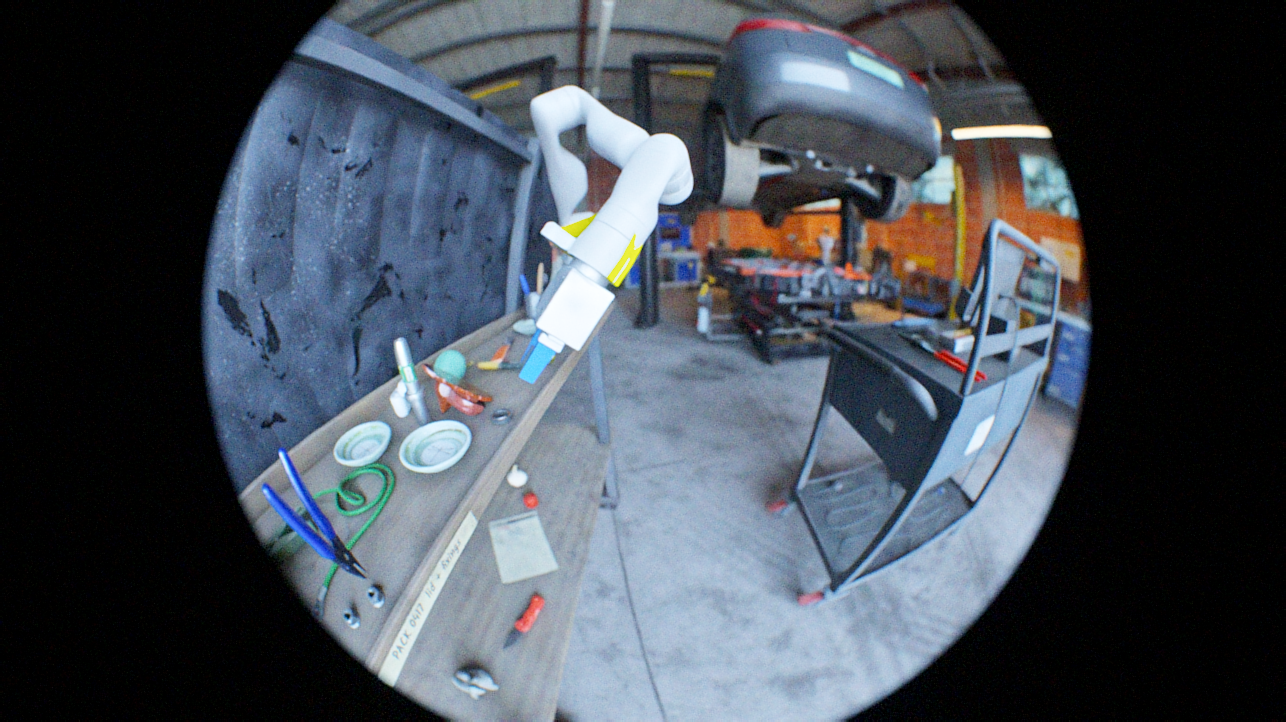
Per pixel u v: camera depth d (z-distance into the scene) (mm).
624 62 3963
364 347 329
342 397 273
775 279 1785
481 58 2985
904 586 388
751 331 2828
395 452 240
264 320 118
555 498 720
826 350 2310
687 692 284
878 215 1958
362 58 112
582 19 2533
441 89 328
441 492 202
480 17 2027
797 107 1131
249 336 90
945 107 2070
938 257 3347
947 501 514
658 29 3010
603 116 371
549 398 427
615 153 362
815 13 2000
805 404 1765
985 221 2116
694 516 1010
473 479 230
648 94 3129
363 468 192
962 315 315
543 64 2676
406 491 188
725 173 1762
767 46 985
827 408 769
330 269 235
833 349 731
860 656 222
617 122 358
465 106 419
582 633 498
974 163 1970
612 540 902
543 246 1131
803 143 1472
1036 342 1193
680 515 1022
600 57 1993
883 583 452
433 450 251
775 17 947
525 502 673
